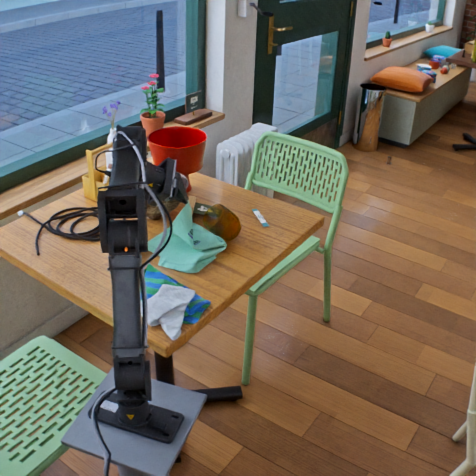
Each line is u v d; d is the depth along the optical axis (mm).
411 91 3926
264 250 1410
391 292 2507
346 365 2088
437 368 2073
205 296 1235
